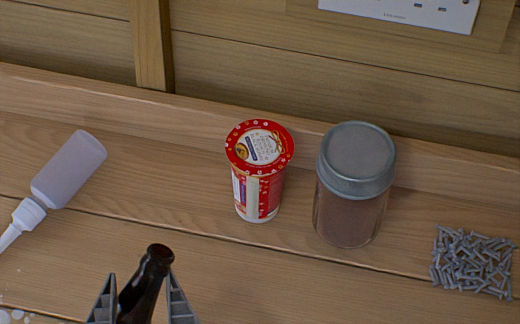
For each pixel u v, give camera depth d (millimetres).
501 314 1093
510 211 1165
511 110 1117
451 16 962
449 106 1134
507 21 965
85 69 1221
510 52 1046
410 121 1169
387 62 1097
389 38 1067
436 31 996
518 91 1092
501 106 1115
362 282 1111
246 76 1167
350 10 984
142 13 1066
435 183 1158
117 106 1170
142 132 1201
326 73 1133
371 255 1130
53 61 1222
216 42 1131
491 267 1110
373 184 1026
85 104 1180
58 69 1232
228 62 1154
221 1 1076
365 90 1142
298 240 1138
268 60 1137
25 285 1101
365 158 1034
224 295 1099
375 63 1103
